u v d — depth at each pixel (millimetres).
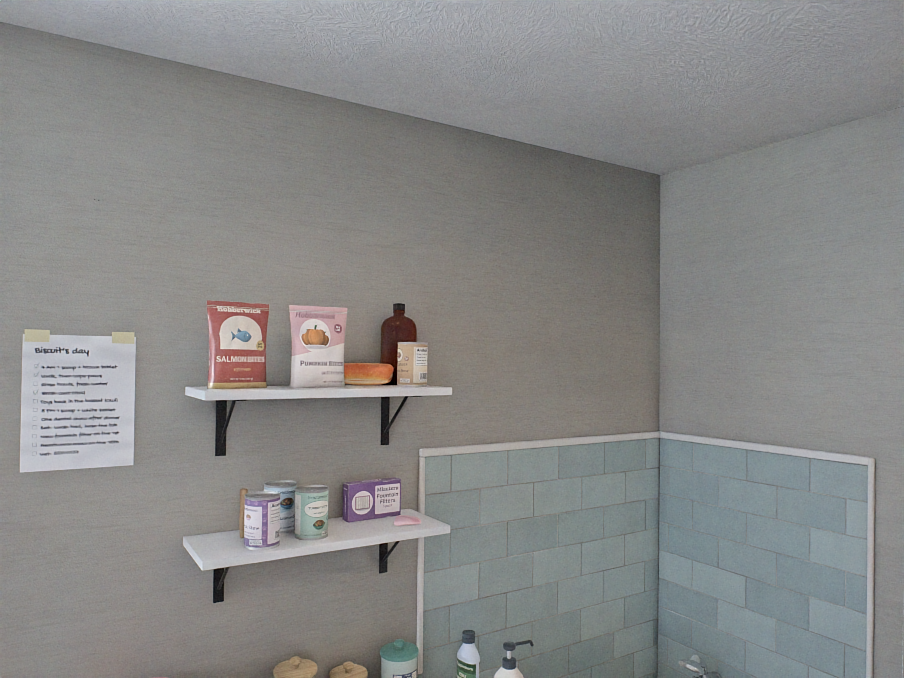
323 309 1553
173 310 1476
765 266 2002
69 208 1368
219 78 1535
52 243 1351
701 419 2186
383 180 1761
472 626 1887
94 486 1387
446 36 1358
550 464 2050
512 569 1967
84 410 1377
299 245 1635
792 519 1902
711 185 2171
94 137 1394
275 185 1604
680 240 2273
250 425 1565
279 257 1608
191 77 1501
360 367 1637
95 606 1385
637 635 2252
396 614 1768
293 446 1621
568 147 2063
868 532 1719
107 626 1397
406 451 1790
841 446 1799
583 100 1686
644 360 2298
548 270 2067
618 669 2201
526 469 1999
